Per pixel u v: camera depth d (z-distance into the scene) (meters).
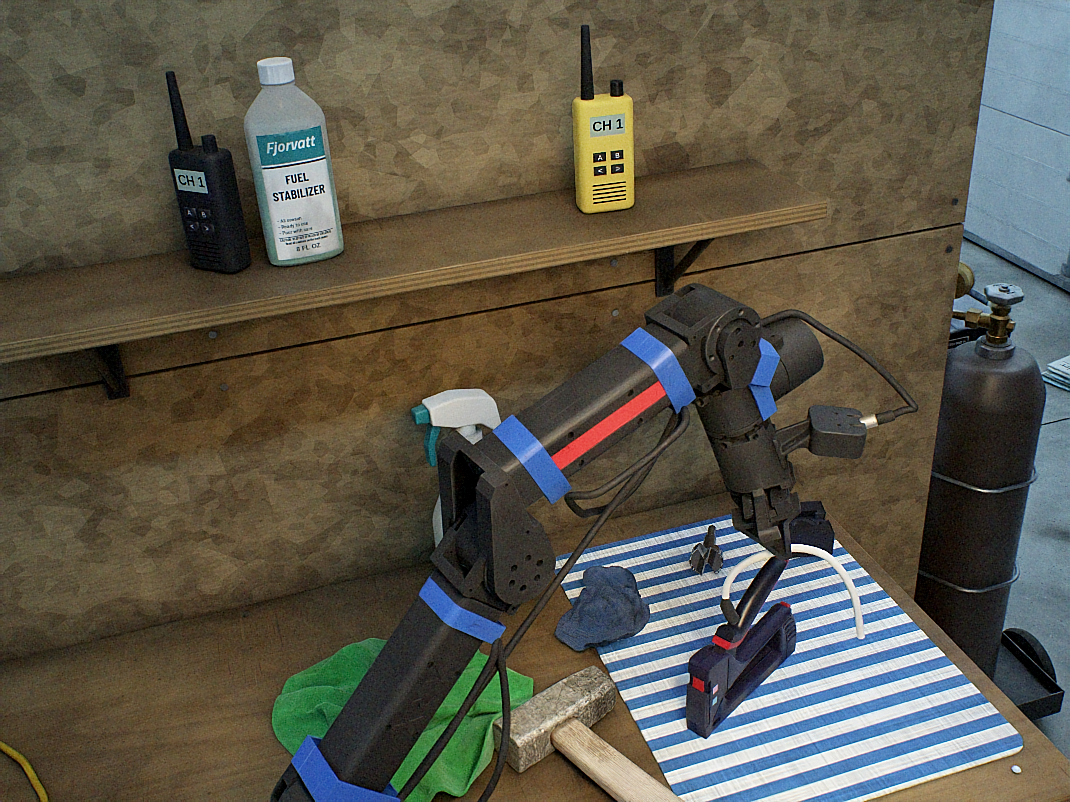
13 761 1.142
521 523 0.846
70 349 0.976
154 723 1.177
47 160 1.056
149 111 1.063
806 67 1.248
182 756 1.134
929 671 1.172
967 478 1.868
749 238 1.326
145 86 1.052
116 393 1.172
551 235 1.102
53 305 1.024
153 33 1.034
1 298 1.046
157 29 1.033
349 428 1.281
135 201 1.097
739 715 1.134
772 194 1.167
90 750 1.148
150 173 1.089
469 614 0.876
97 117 1.052
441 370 1.283
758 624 1.157
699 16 1.184
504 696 0.908
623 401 0.877
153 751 1.142
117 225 1.102
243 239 1.060
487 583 0.869
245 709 1.186
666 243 1.106
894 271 1.412
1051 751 1.072
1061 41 3.809
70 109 1.042
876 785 1.047
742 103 1.244
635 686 1.178
